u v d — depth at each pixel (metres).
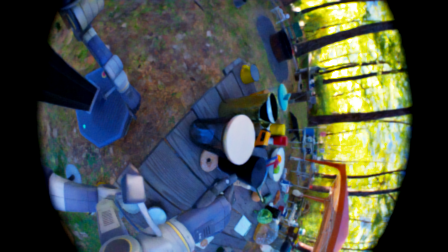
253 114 0.359
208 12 1.368
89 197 0.103
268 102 0.321
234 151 0.234
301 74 4.051
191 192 0.387
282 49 2.429
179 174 0.364
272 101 0.384
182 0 1.084
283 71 3.236
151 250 0.061
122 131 0.559
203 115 0.446
